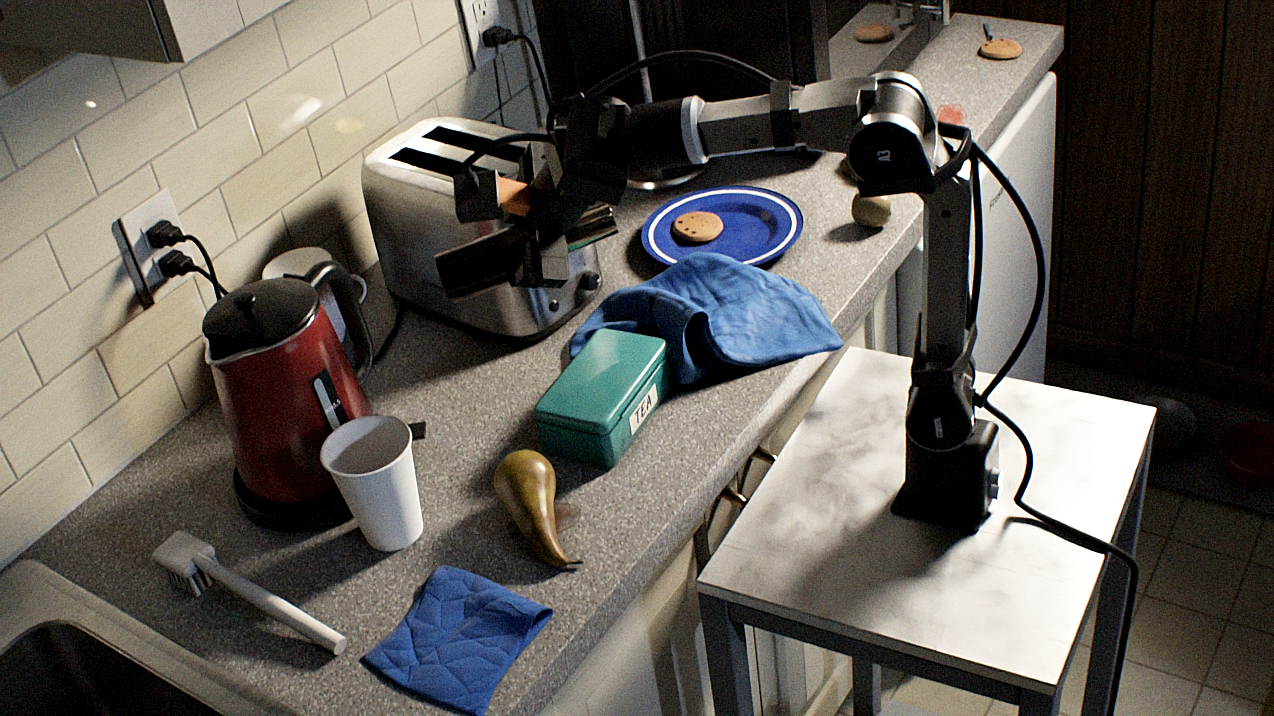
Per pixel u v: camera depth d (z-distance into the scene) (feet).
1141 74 7.405
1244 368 8.056
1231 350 8.055
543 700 3.833
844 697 6.474
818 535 4.229
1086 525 4.013
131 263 4.787
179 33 3.462
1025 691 3.651
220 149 4.985
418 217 5.017
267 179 5.210
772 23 5.443
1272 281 7.599
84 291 4.652
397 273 5.343
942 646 3.770
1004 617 3.803
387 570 4.254
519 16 6.187
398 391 5.014
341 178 5.532
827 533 4.228
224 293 4.753
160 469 4.917
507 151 5.108
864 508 4.281
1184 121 7.397
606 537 4.179
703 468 4.344
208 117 4.901
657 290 4.901
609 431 4.343
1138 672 6.767
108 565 4.535
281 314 4.212
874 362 4.861
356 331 4.733
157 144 4.747
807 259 5.180
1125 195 7.933
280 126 5.194
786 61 5.514
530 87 6.384
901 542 4.129
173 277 4.846
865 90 3.490
